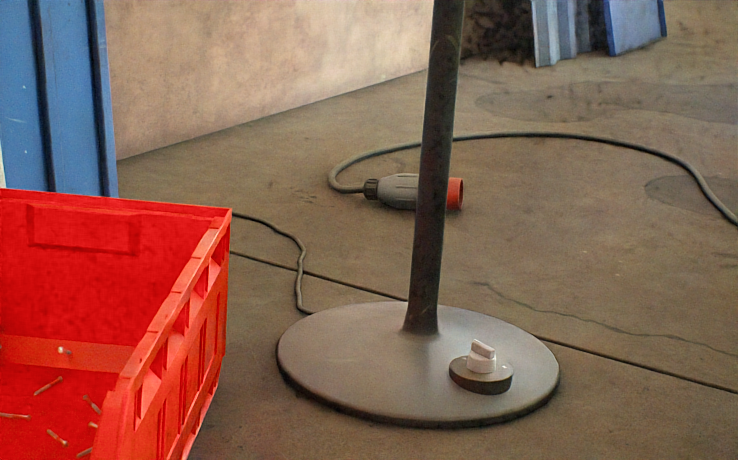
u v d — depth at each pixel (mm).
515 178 2333
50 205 1412
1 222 1424
